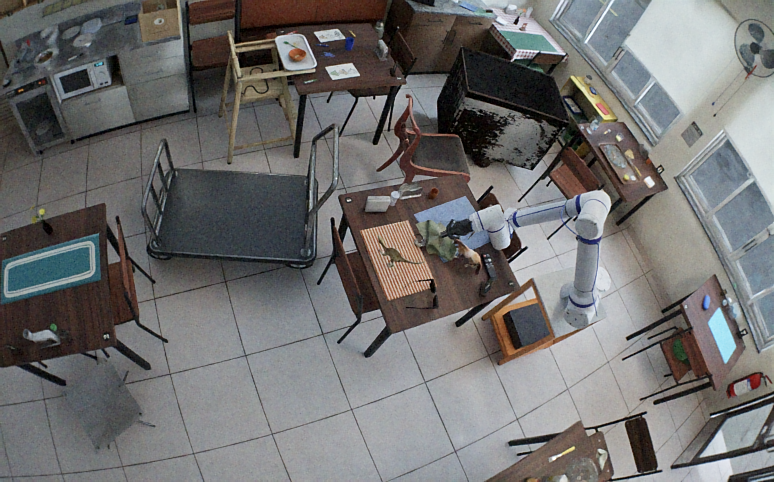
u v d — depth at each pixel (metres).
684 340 2.450
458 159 2.988
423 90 4.026
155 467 1.877
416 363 2.658
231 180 2.644
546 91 3.493
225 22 3.057
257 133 3.254
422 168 2.870
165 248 2.294
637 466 1.917
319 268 2.821
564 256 3.430
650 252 3.606
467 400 2.607
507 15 3.952
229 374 2.314
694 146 2.879
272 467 2.100
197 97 3.296
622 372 2.998
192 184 2.553
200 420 2.119
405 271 2.115
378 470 2.246
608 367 2.990
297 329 2.574
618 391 2.899
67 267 1.619
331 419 2.344
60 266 1.607
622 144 3.290
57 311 1.503
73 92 2.332
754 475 2.302
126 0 2.358
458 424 2.510
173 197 2.471
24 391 1.753
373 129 3.579
